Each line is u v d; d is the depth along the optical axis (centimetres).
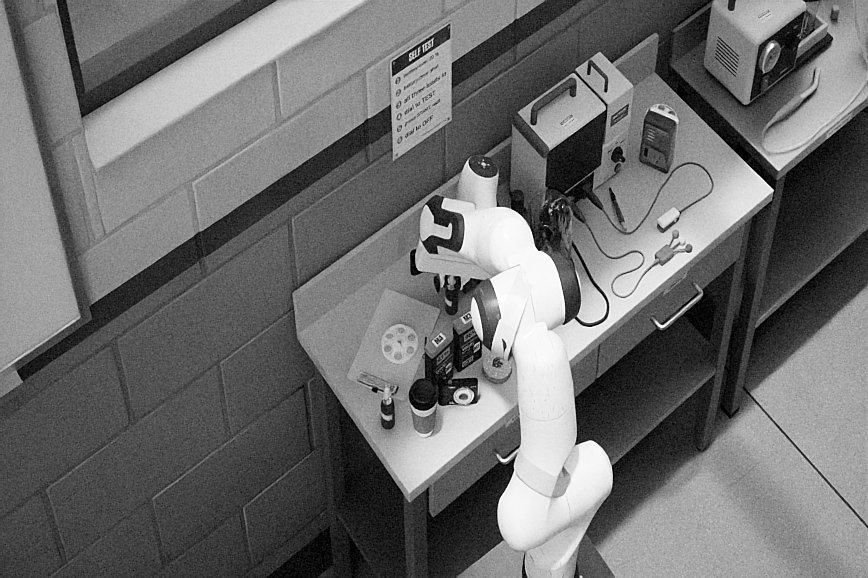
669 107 355.9
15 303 254.9
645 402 372.9
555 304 249.6
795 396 414.7
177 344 292.9
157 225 271.8
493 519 352.2
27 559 294.1
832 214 411.7
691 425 408.8
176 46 265.9
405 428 300.4
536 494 255.5
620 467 400.4
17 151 238.2
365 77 292.5
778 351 424.3
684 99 371.5
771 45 346.2
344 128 295.5
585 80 329.5
